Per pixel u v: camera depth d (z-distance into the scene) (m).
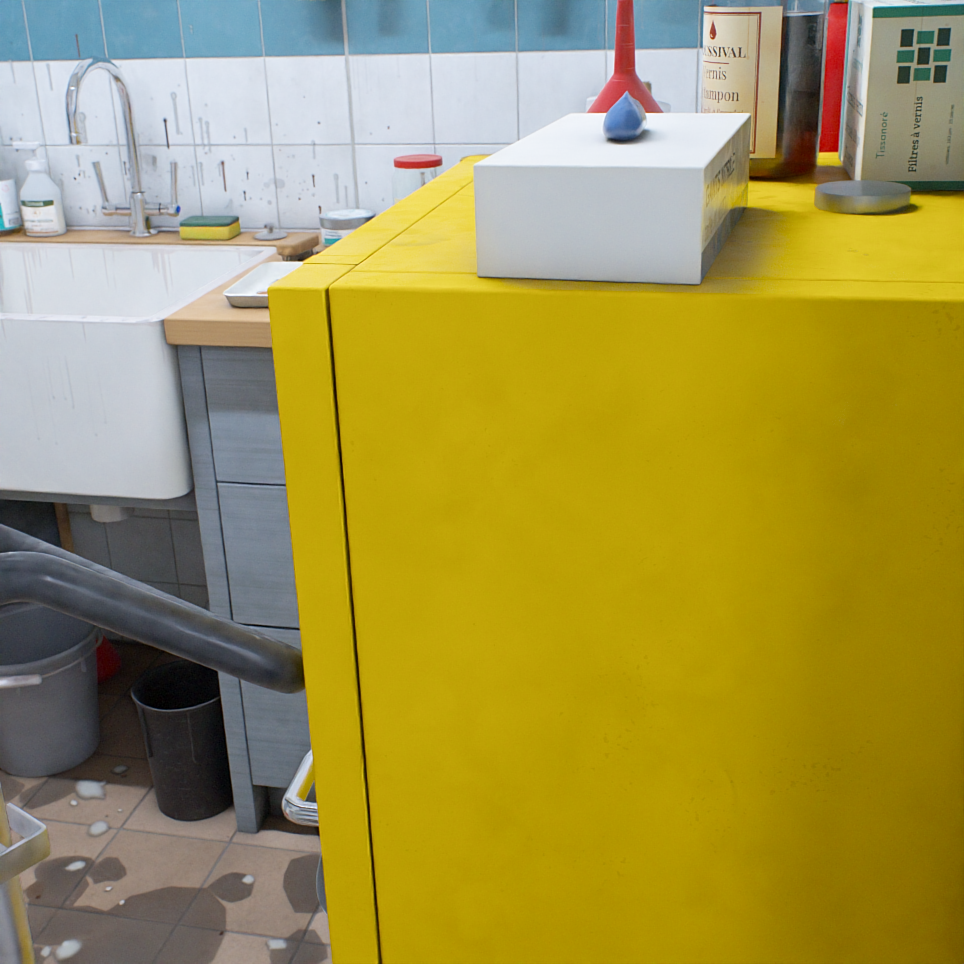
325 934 1.957
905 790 0.729
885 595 0.689
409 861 0.828
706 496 0.690
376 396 0.712
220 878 2.085
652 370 0.671
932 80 0.862
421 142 2.264
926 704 0.707
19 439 1.951
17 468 1.973
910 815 0.734
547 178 0.668
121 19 2.303
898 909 0.759
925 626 0.690
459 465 0.716
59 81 2.373
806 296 0.641
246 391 1.874
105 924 1.995
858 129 0.906
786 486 0.678
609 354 0.673
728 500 0.688
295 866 2.106
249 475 1.925
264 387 1.865
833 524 0.680
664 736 0.751
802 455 0.670
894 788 0.730
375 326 0.697
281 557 1.966
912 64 0.860
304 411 0.728
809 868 0.763
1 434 1.955
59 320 1.857
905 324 0.634
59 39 2.343
